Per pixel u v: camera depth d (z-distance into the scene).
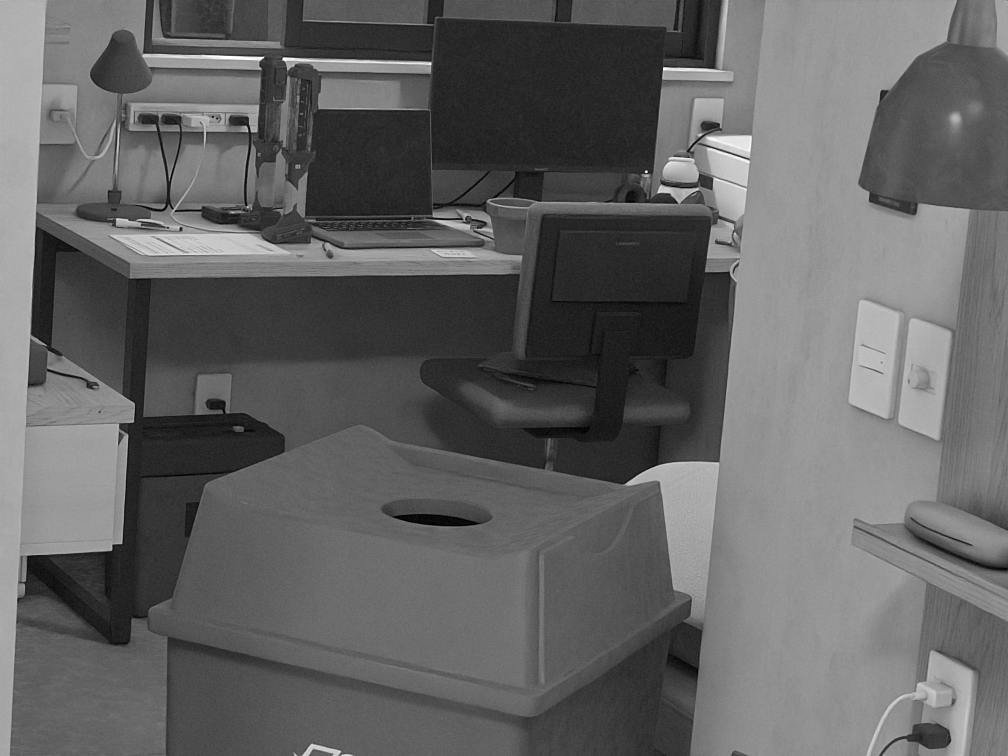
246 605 3.495
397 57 6.381
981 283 3.143
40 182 6.043
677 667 4.362
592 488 3.756
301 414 6.435
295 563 3.470
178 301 6.242
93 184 6.096
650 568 3.675
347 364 6.459
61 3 5.978
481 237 6.068
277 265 5.610
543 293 5.762
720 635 3.663
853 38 3.374
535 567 3.372
